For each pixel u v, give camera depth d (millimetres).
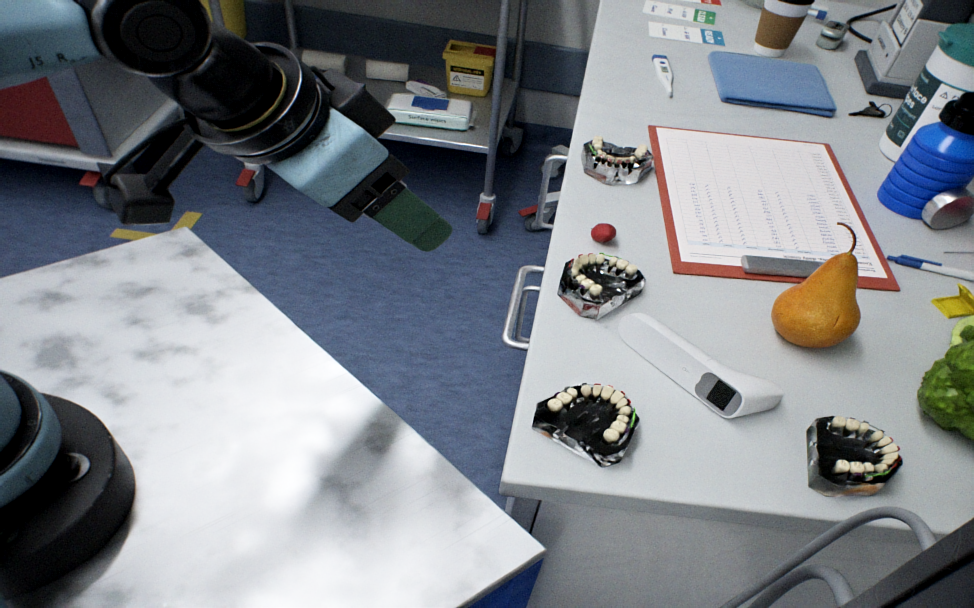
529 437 571
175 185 2084
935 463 607
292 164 394
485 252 2061
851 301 637
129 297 627
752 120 980
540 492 552
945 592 131
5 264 1790
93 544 465
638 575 703
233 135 379
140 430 539
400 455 554
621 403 568
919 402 617
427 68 2158
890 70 1059
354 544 500
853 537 600
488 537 517
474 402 1686
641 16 1173
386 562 494
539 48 2157
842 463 552
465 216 2163
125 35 305
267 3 2105
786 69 1075
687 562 668
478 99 2072
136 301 625
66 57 300
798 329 646
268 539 494
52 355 575
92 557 470
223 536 491
